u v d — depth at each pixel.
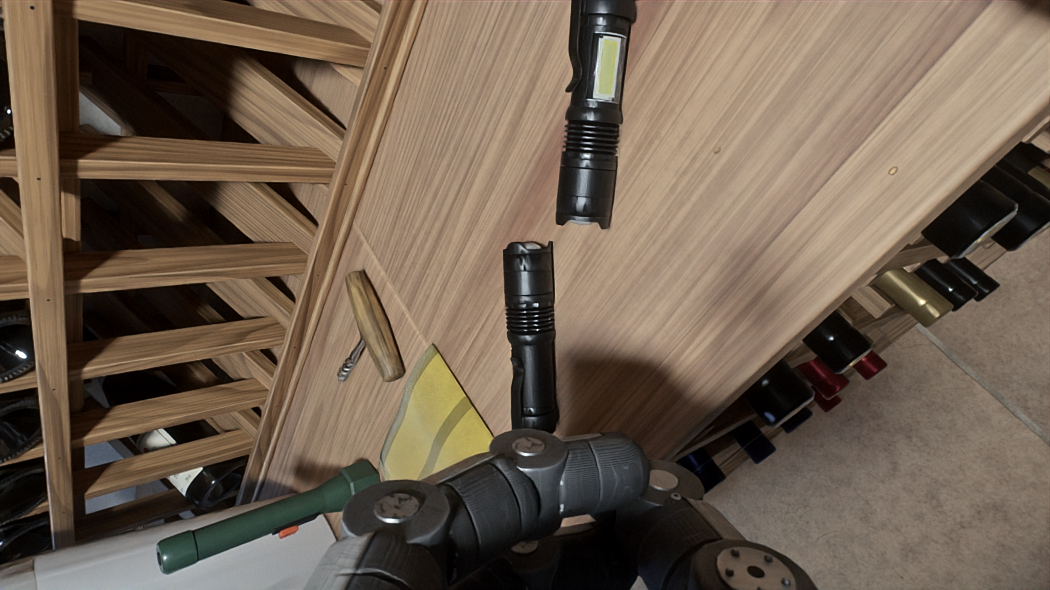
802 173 0.224
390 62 0.412
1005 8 0.175
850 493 1.041
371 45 0.403
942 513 0.940
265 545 0.557
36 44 0.294
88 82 0.591
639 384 0.292
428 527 0.118
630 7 0.258
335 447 0.578
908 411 0.960
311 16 0.430
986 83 0.181
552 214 0.324
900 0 0.195
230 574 0.522
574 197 0.275
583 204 0.275
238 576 0.524
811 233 0.223
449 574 0.126
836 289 0.220
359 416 0.531
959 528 0.925
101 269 0.429
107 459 1.097
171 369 0.749
